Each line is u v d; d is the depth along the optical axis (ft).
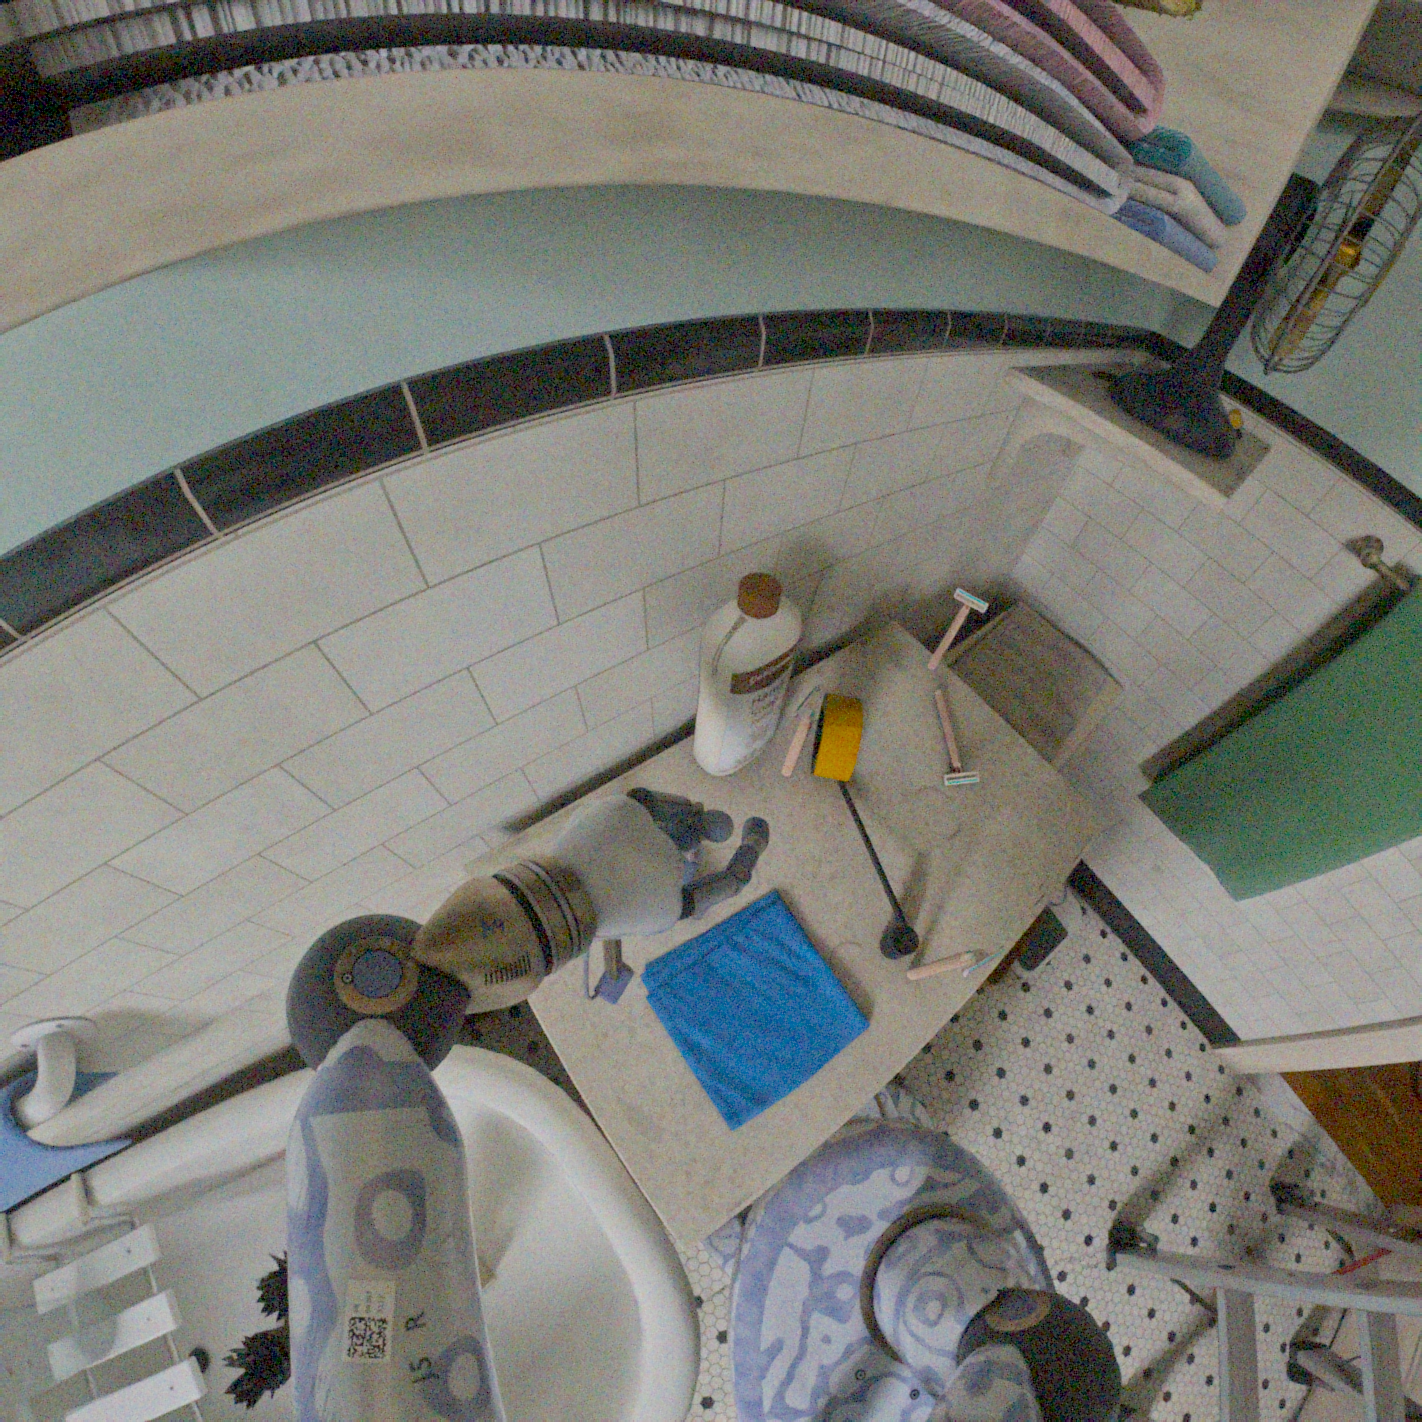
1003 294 1.259
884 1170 1.319
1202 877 3.138
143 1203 1.351
